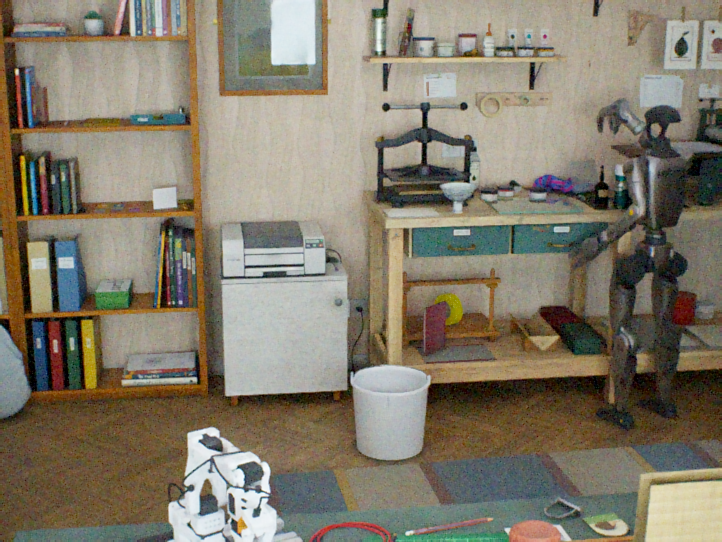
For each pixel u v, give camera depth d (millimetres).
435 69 4972
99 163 4869
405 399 4189
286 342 4726
